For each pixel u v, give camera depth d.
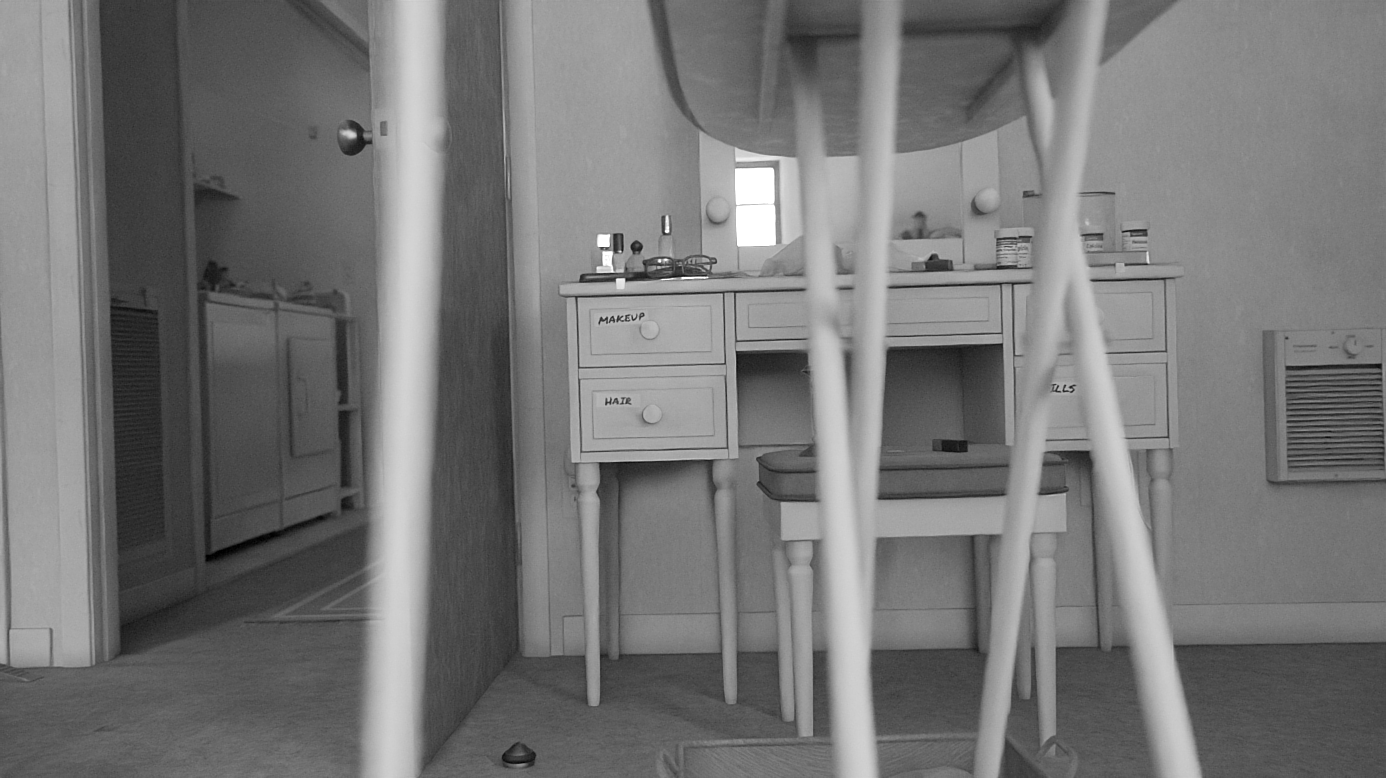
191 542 3.853
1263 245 2.810
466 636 2.345
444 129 1.988
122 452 3.429
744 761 1.748
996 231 2.414
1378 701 2.331
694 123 1.364
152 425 3.601
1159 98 2.815
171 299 3.762
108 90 3.424
